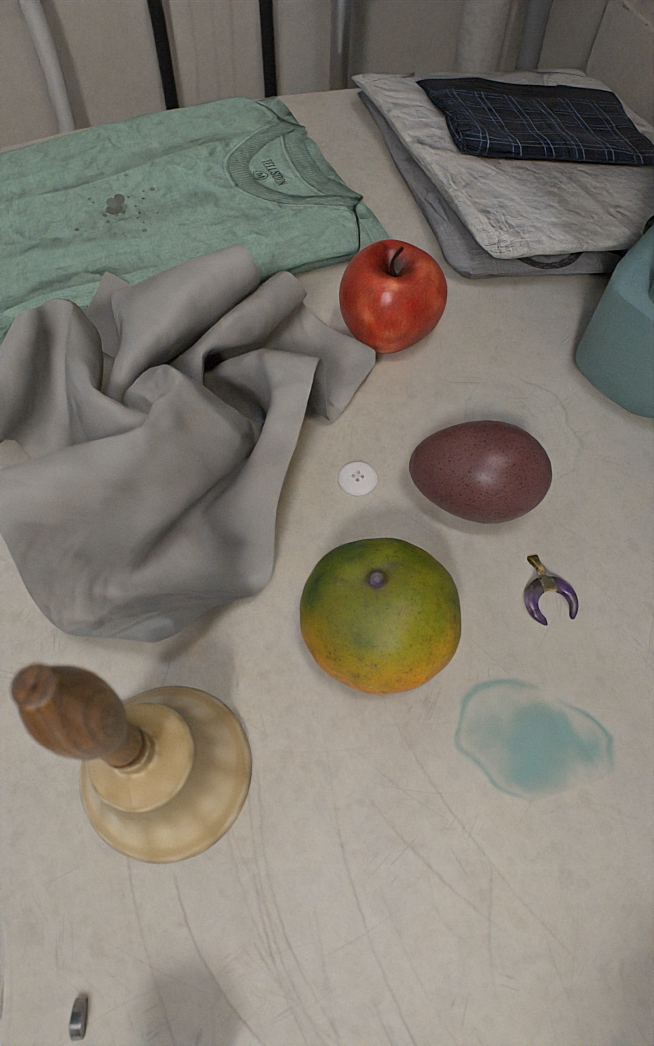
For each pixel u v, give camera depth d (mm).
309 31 742
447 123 503
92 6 651
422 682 288
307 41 754
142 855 273
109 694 184
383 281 389
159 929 265
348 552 293
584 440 406
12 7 638
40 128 750
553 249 440
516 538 369
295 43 752
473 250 463
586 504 382
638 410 399
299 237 472
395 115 523
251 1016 247
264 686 321
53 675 161
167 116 553
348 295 405
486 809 295
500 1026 247
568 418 415
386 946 265
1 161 507
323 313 457
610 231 456
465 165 482
